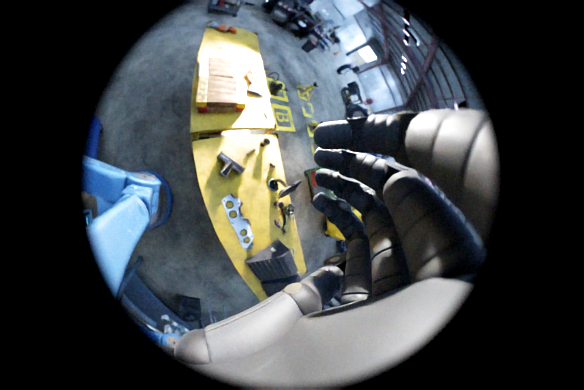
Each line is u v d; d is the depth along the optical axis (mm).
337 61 5461
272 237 630
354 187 84
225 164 448
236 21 812
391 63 7515
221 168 457
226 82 364
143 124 491
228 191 478
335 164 82
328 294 51
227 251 450
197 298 747
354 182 87
